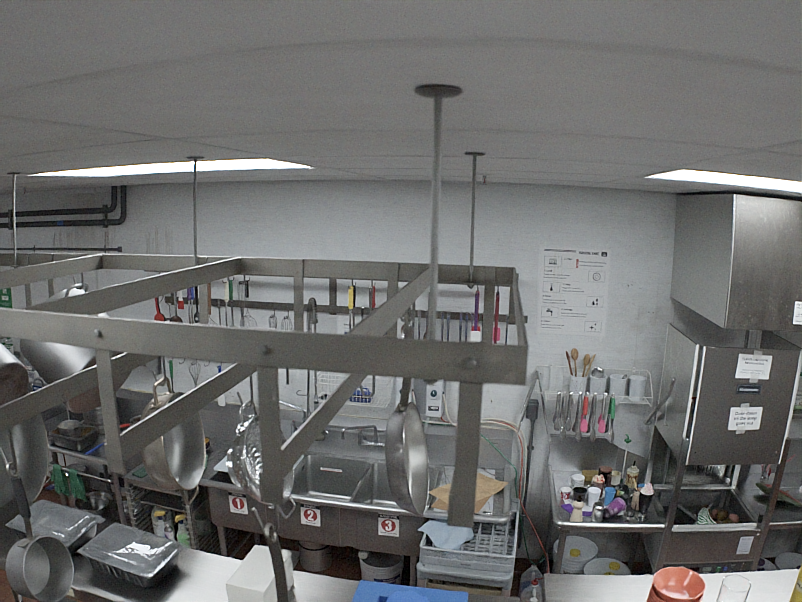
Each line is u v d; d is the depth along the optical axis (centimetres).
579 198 342.0
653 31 38.1
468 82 62.8
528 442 372.2
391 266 160.2
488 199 351.8
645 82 55.3
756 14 30.5
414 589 115.9
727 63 42.7
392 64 55.2
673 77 51.5
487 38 44.4
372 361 71.7
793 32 32.1
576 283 350.3
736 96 55.3
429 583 287.0
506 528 303.0
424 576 279.1
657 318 344.8
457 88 66.5
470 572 275.7
